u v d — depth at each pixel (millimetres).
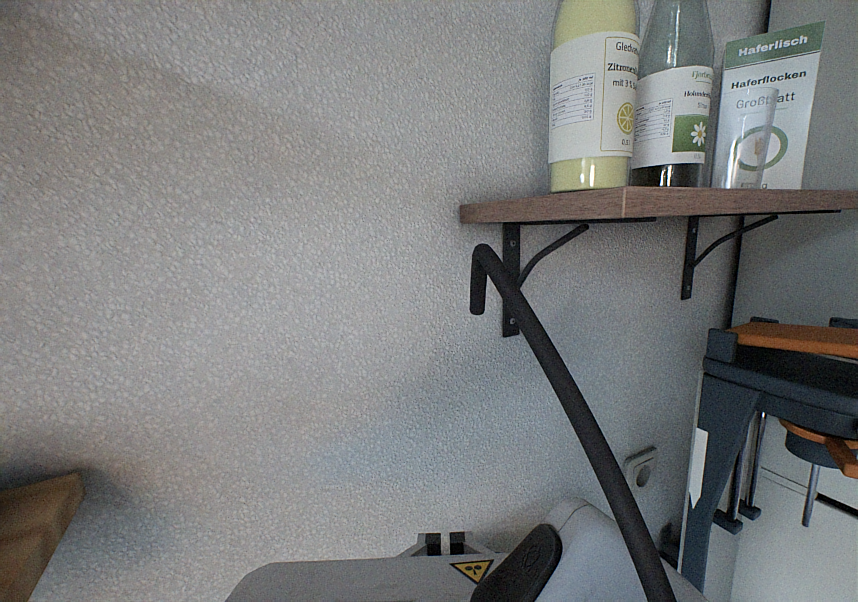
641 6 491
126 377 299
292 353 356
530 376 506
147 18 270
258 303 335
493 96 411
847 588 409
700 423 419
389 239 382
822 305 593
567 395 73
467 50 388
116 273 285
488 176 425
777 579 465
